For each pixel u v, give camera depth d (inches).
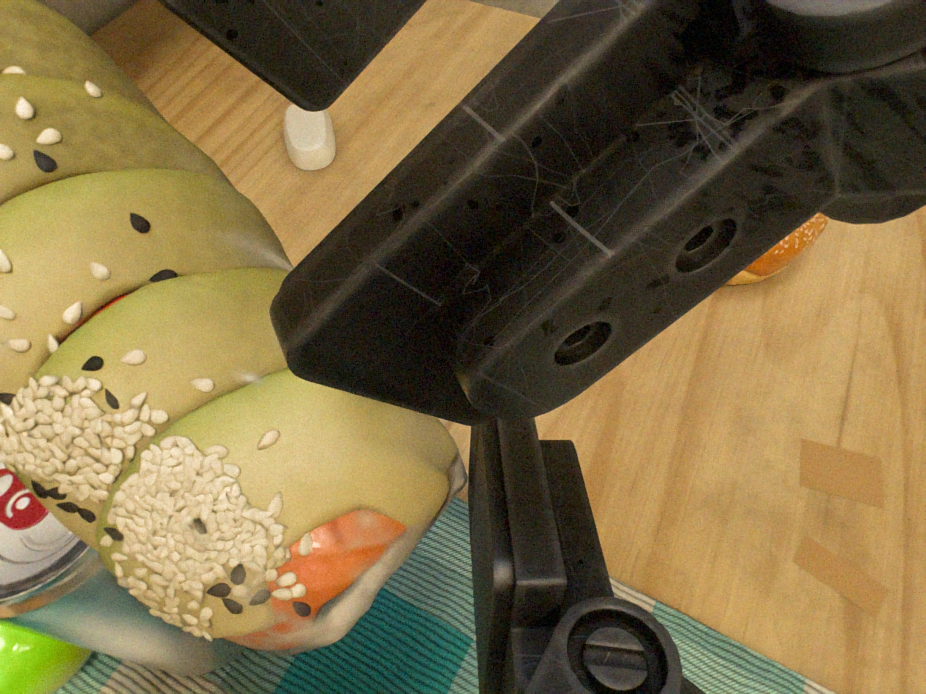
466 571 12.10
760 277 15.52
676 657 2.36
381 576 3.25
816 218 14.76
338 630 3.23
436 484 3.42
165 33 22.51
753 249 2.06
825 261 16.41
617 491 13.10
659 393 14.35
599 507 12.92
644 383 14.50
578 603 2.52
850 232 16.95
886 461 13.40
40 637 9.47
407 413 3.59
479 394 1.99
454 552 12.30
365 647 11.41
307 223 17.40
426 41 22.10
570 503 3.21
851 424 13.88
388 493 3.21
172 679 11.18
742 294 15.86
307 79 3.85
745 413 14.05
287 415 3.11
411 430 3.56
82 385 2.98
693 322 15.42
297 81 3.83
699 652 11.30
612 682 2.29
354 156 18.89
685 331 15.27
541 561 2.55
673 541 12.53
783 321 15.40
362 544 3.19
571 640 2.48
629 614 2.50
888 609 11.82
